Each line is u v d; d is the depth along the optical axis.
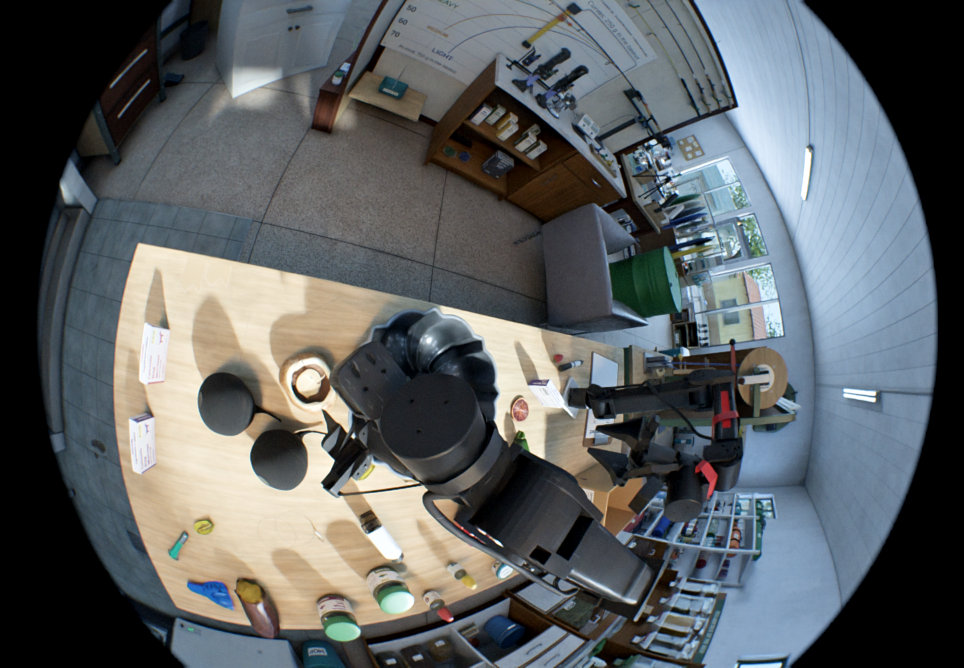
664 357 1.171
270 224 0.935
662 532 2.122
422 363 0.467
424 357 0.475
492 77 0.990
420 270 1.445
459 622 1.054
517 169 1.783
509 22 0.778
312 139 1.061
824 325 1.768
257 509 0.244
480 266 1.721
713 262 2.962
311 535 0.289
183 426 0.192
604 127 1.487
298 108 0.979
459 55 1.016
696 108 0.976
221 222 0.756
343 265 1.173
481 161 1.736
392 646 0.736
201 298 0.241
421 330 0.458
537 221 2.194
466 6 0.674
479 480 0.143
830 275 1.375
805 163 1.096
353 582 0.301
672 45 0.648
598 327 1.651
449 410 0.145
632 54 0.823
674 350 2.696
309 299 0.365
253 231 0.877
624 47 0.793
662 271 1.770
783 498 1.842
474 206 1.760
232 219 0.796
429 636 0.900
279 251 0.967
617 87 1.114
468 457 0.139
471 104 1.116
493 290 1.763
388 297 0.454
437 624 1.027
